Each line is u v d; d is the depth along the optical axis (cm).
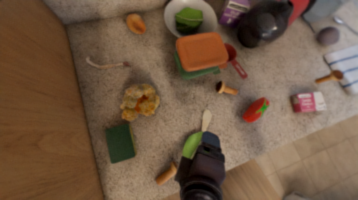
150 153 43.5
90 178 36.3
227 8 50.6
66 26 49.2
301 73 57.7
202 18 51.2
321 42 61.8
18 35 28.1
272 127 50.7
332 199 140.2
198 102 49.2
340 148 153.9
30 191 21.2
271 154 142.4
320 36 60.2
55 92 33.1
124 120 44.7
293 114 53.0
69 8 44.6
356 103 57.8
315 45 62.1
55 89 33.5
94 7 46.7
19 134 22.1
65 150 30.5
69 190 28.3
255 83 53.9
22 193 20.1
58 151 28.5
